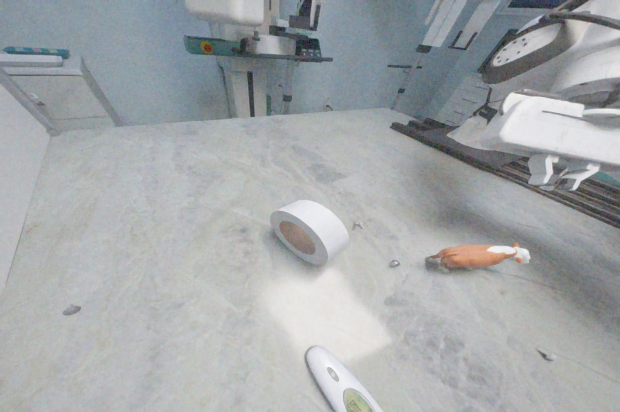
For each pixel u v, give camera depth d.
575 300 0.329
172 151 0.546
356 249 0.362
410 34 2.033
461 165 0.661
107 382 0.204
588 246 0.430
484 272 0.352
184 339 0.238
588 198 0.573
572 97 0.262
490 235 0.425
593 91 0.235
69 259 0.295
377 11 1.715
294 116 0.851
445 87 2.880
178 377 0.213
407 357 0.247
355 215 0.429
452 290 0.320
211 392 0.207
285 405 0.205
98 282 0.275
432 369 0.240
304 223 0.256
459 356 0.253
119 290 0.271
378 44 1.959
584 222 0.493
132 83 1.361
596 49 0.233
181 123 0.685
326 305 0.283
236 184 0.467
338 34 1.717
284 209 0.282
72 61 0.924
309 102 2.120
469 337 0.271
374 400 0.202
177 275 0.294
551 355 0.255
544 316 0.303
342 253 0.352
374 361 0.240
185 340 0.237
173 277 0.291
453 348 0.259
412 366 0.240
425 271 0.342
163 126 0.654
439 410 0.214
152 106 1.515
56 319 0.240
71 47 1.125
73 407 0.190
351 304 0.288
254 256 0.330
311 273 0.318
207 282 0.290
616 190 0.594
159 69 1.368
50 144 0.512
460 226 0.436
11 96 0.462
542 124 0.241
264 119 0.791
